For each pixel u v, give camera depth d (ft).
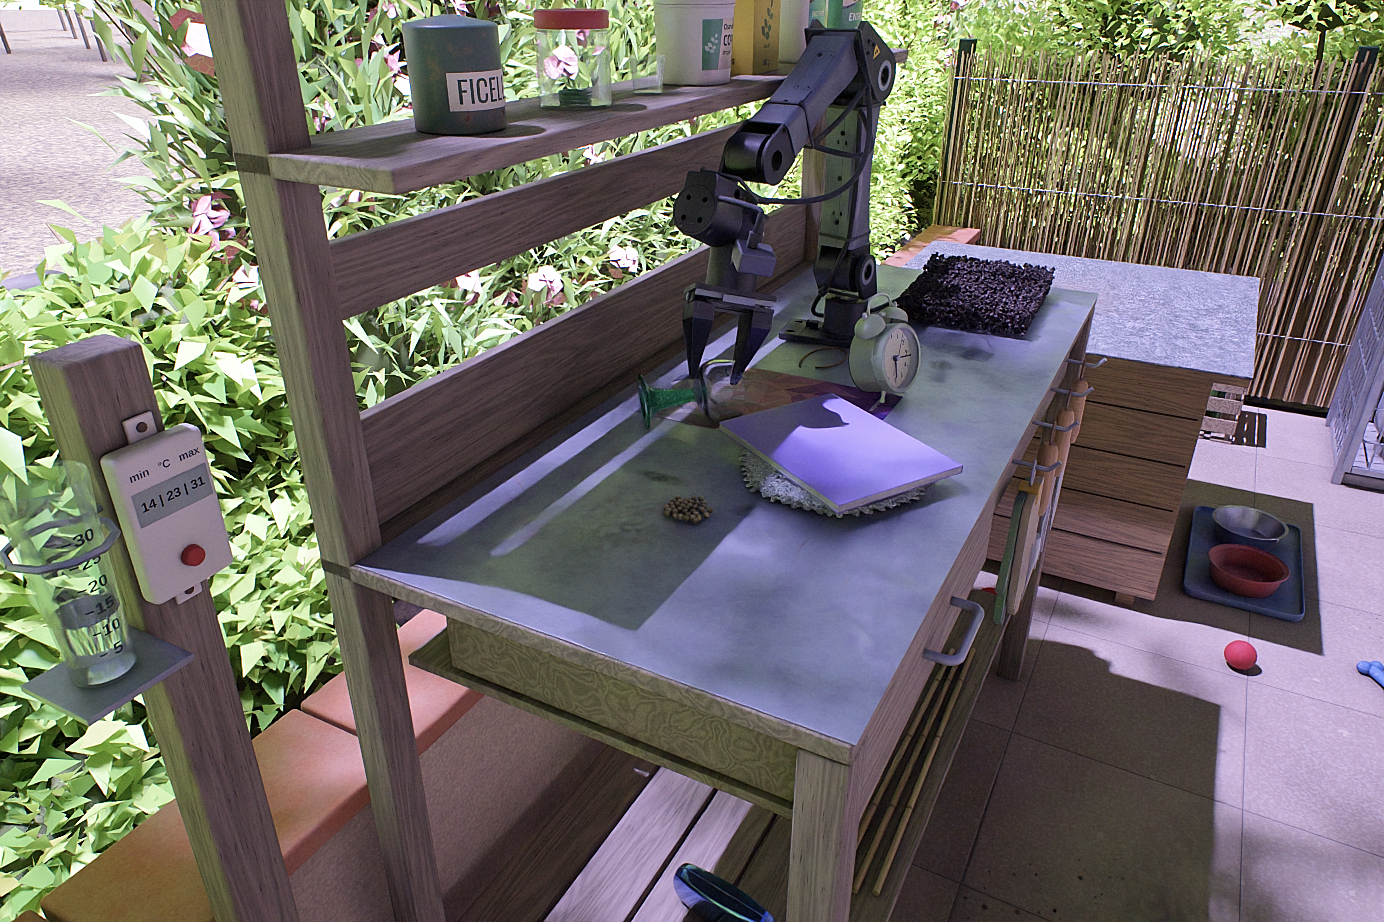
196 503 2.513
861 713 2.417
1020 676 6.727
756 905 4.079
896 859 4.566
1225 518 8.443
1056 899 5.133
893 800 4.845
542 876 4.483
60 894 3.273
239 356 4.847
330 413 2.810
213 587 4.711
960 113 11.134
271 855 3.133
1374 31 10.653
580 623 2.748
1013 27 11.861
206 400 4.531
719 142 4.774
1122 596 7.455
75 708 2.296
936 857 5.367
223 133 5.093
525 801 4.912
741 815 4.799
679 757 2.900
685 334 3.894
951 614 3.401
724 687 2.503
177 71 4.468
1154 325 7.110
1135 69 10.141
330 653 5.358
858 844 4.619
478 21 2.653
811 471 3.368
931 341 4.814
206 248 4.841
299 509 5.549
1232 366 6.381
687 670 2.564
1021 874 5.271
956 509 3.324
